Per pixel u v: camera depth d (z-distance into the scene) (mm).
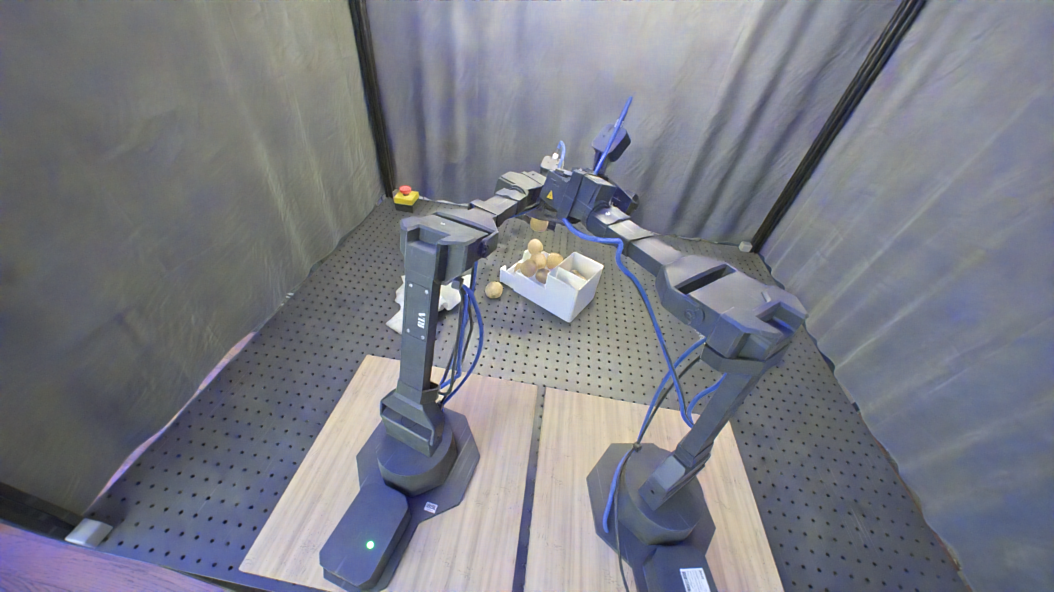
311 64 885
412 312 451
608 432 704
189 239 655
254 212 790
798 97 990
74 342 507
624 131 555
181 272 656
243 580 508
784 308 347
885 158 859
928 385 678
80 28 465
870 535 618
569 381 806
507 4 958
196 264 678
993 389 588
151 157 571
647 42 965
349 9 991
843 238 929
